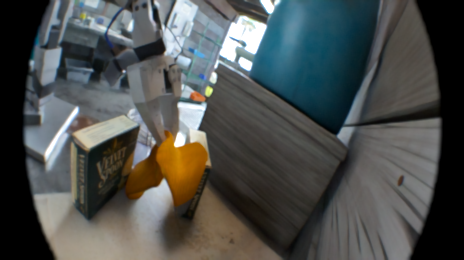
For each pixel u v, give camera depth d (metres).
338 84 0.322
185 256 0.211
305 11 0.323
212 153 0.395
